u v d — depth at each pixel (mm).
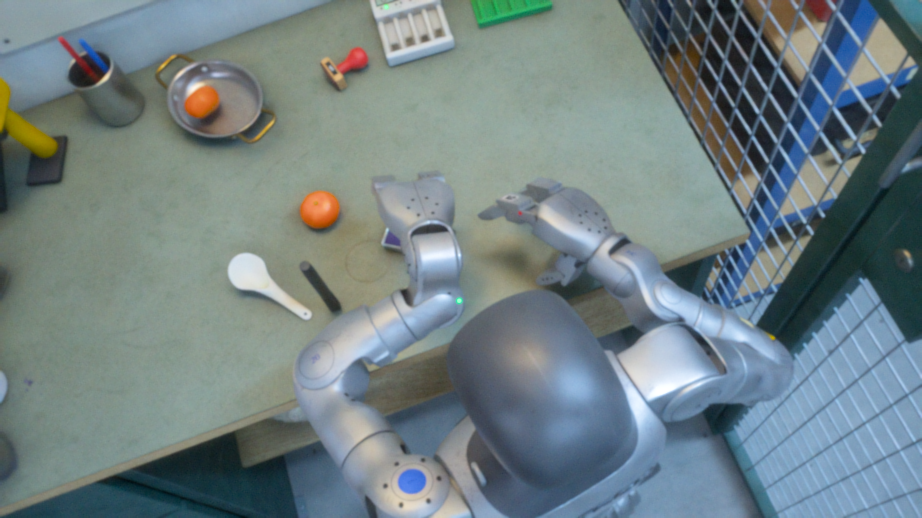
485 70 1171
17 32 1115
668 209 1042
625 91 1126
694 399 731
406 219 852
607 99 1124
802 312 1110
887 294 877
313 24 1248
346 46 1222
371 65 1201
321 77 1203
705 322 864
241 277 1055
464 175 1102
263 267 1052
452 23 1215
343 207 1105
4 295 1114
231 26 1248
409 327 825
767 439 1773
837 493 1709
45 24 1119
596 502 727
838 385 1802
